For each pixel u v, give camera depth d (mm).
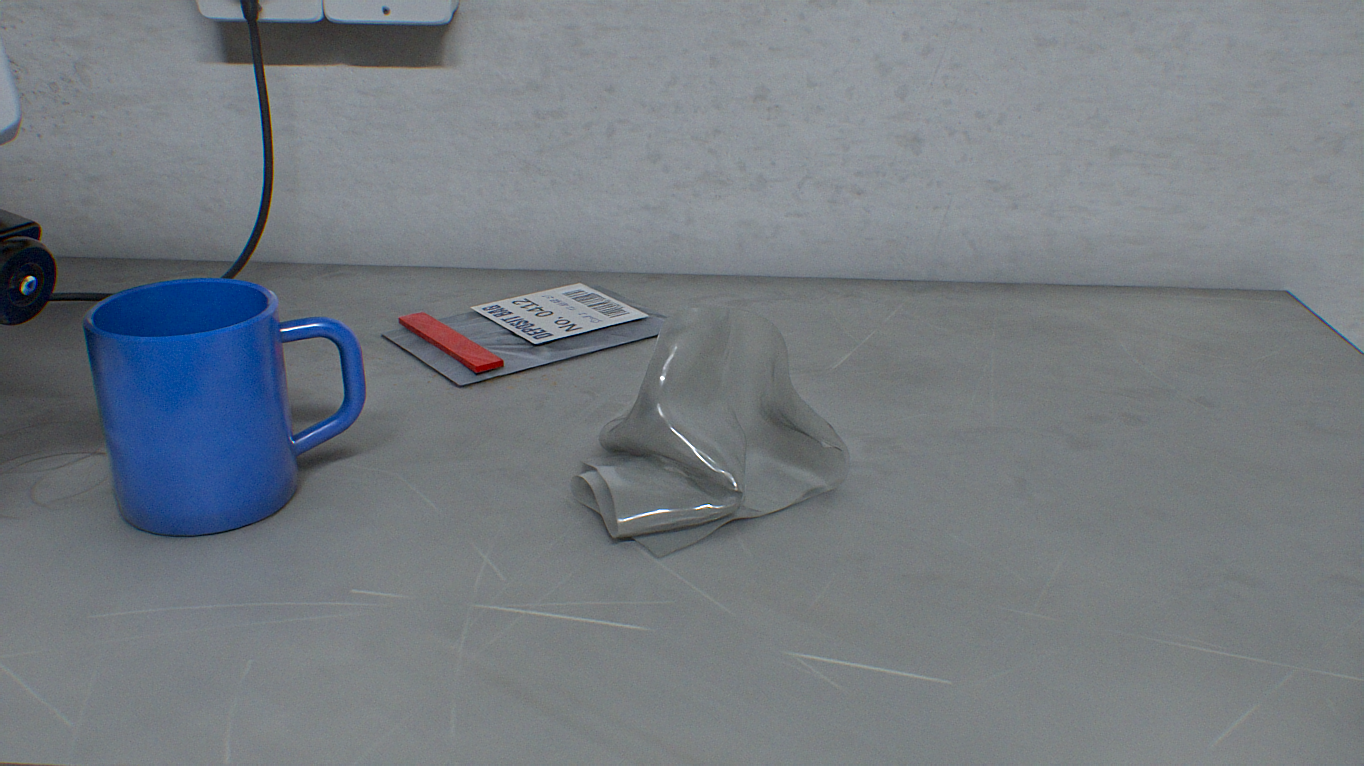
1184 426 682
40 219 934
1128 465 638
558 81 873
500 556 551
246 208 922
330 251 931
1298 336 811
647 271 923
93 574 534
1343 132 856
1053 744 439
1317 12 827
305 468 626
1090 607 518
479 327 785
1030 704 459
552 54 866
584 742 437
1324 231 883
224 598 518
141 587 525
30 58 888
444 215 915
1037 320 834
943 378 741
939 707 457
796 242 908
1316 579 540
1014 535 572
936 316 839
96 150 911
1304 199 875
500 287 884
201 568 539
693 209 903
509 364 743
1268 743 440
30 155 915
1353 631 504
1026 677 474
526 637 495
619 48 862
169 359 527
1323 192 872
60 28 878
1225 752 436
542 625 502
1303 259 892
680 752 433
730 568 543
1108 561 552
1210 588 533
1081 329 819
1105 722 450
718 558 551
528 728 444
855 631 501
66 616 505
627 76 869
